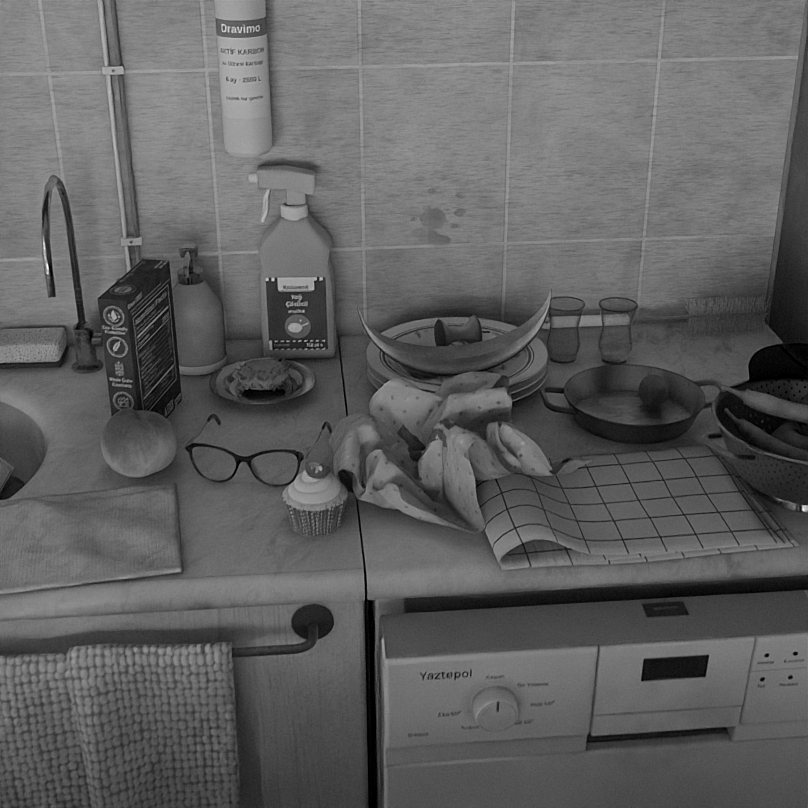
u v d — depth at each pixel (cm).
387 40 163.4
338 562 128.5
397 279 178.2
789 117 173.2
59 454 149.4
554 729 130.5
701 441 151.9
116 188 168.6
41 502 137.2
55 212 169.2
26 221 169.4
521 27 164.3
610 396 162.2
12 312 174.9
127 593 124.5
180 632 130.8
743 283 183.7
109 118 164.4
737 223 179.4
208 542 131.9
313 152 169.0
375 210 173.4
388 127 168.5
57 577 125.1
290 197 164.7
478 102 168.1
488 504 134.5
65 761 130.2
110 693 125.5
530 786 136.1
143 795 130.1
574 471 144.3
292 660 133.8
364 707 137.8
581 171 173.8
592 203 176.0
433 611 133.8
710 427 155.2
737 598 132.0
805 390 147.1
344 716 137.8
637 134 172.2
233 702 128.1
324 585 126.2
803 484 131.4
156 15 159.3
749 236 180.5
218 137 166.9
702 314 180.7
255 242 173.8
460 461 130.7
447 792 135.4
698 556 129.8
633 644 126.1
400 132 168.9
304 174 163.2
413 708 127.2
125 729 127.2
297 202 165.0
